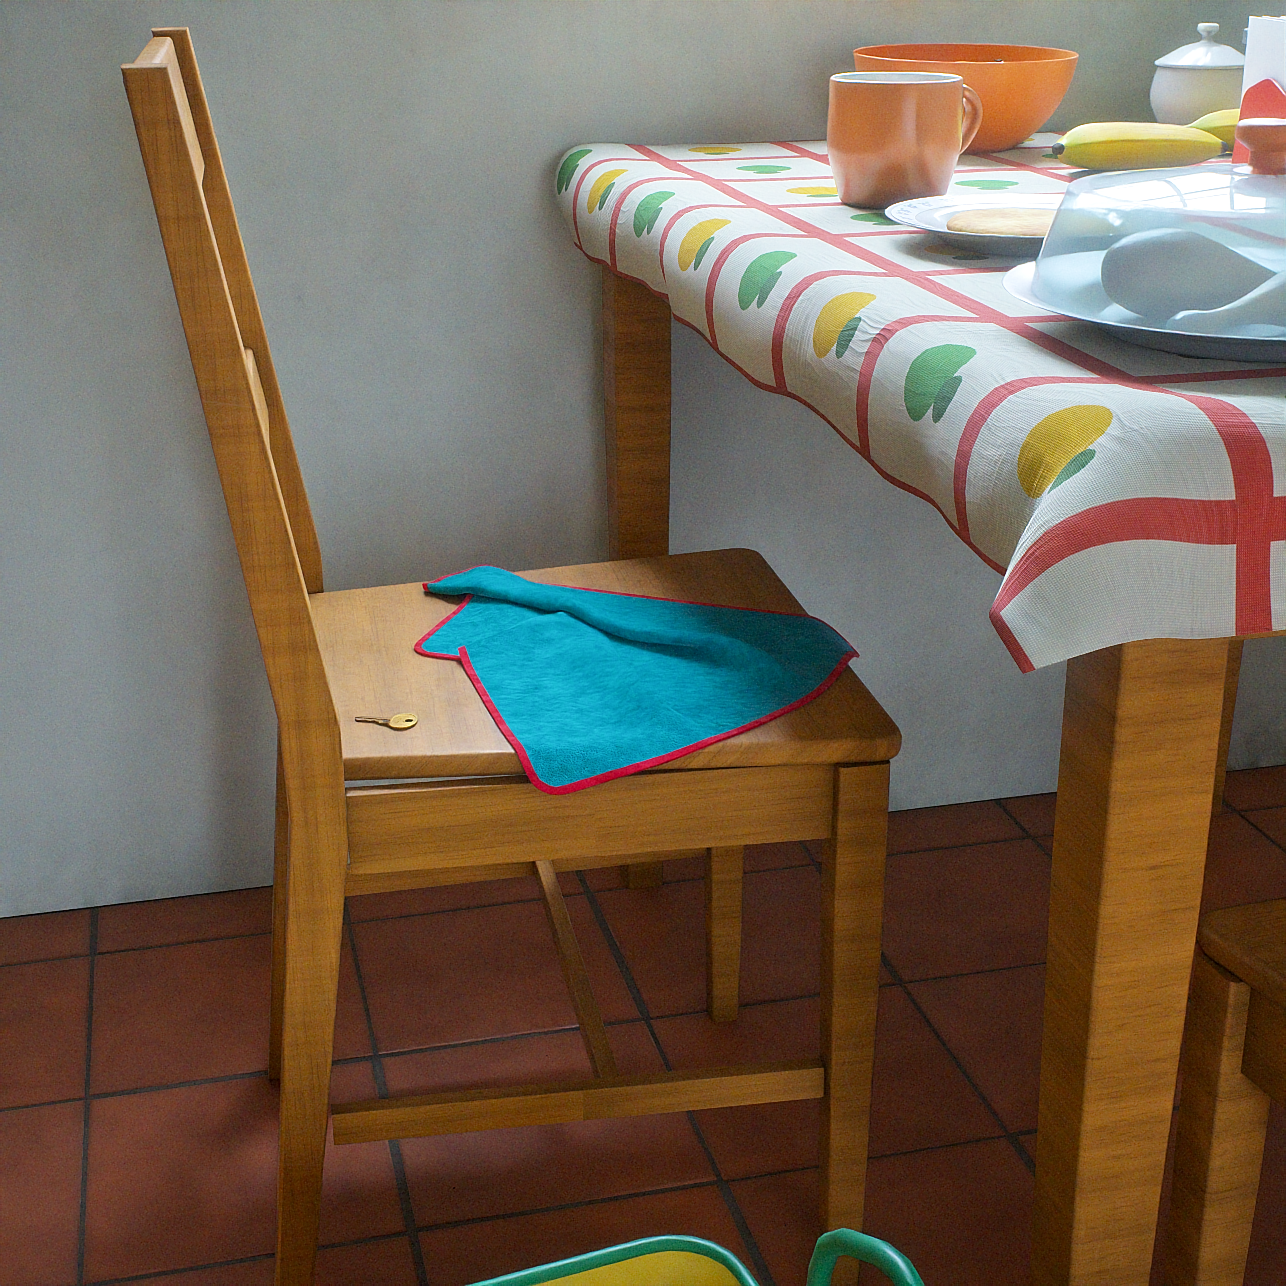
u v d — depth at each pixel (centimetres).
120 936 191.4
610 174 159.3
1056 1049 96.4
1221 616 78.6
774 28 182.9
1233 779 224.1
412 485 189.8
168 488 184.0
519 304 186.1
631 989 181.7
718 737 124.8
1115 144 157.2
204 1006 179.1
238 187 176.0
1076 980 93.2
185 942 190.5
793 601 149.8
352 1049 172.1
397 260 181.8
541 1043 172.9
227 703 193.0
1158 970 92.0
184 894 199.2
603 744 124.0
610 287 177.9
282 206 177.5
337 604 149.8
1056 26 189.6
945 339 96.5
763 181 154.6
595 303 187.9
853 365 103.1
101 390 179.3
